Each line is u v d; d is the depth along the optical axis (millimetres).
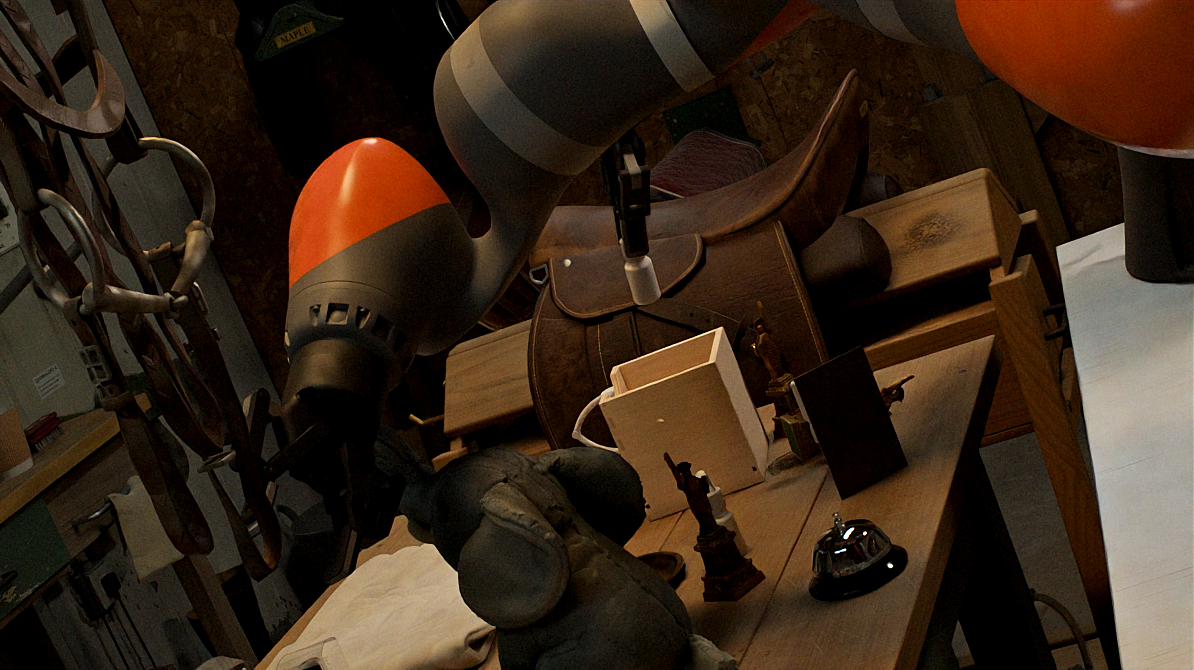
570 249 2400
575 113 1378
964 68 4256
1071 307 1864
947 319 2234
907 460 1767
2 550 3148
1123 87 962
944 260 2223
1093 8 961
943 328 2218
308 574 4956
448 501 1490
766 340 1962
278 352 5039
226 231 4964
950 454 1734
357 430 1424
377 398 1422
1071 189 4298
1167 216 1793
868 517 1672
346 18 4113
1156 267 1816
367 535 1393
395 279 1461
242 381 4946
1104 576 2191
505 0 1398
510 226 1472
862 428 1734
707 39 1370
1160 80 947
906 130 4367
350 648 1827
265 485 1347
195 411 4075
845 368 1723
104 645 4139
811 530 1700
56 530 3291
